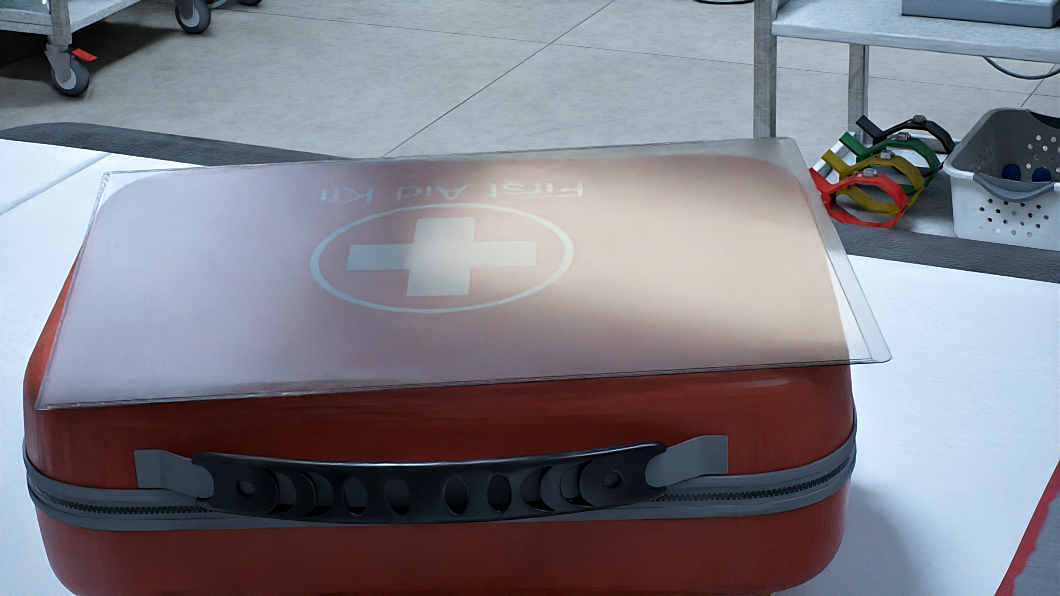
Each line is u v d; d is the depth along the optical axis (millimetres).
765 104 2898
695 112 3874
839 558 770
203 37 4375
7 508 822
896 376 897
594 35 4301
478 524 682
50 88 4116
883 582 754
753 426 668
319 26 4416
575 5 4489
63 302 727
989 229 2926
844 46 4186
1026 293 967
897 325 942
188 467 667
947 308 956
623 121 3844
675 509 677
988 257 1014
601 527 681
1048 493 804
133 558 689
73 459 678
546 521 681
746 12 4406
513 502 656
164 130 3881
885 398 880
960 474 821
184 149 1182
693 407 666
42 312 984
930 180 3086
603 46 4236
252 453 673
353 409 669
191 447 673
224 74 4157
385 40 4317
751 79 4027
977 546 774
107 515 682
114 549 688
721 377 667
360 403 668
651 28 4330
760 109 2903
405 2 4549
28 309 987
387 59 4207
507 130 3822
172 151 1179
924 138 3263
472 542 685
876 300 966
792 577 695
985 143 3080
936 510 798
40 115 3977
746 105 3899
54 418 677
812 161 3636
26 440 695
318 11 4512
